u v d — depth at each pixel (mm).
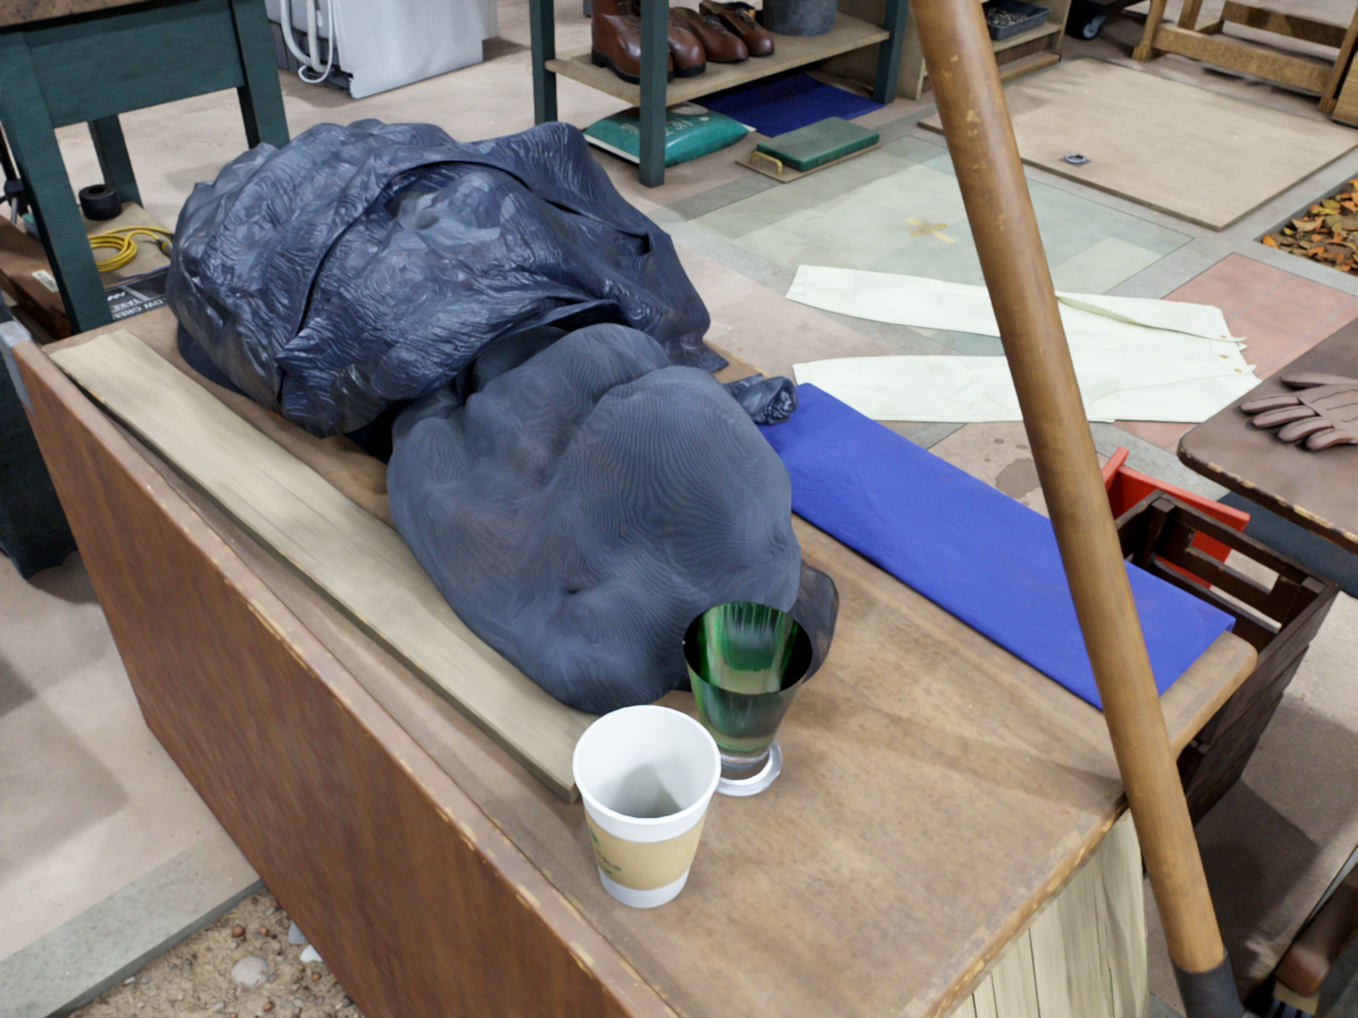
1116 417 2246
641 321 1065
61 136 3222
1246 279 2737
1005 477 2092
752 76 3148
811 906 733
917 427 2210
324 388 1000
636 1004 645
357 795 884
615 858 689
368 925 1053
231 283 1055
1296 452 1129
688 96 3014
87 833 1449
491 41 3996
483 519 875
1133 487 1809
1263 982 1336
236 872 1411
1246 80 3893
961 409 2252
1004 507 1052
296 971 1338
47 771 1522
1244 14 4212
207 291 1075
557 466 879
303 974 1335
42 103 1507
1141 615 947
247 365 1065
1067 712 868
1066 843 777
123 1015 1290
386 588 920
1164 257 2817
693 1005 679
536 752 797
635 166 3168
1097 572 712
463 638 880
